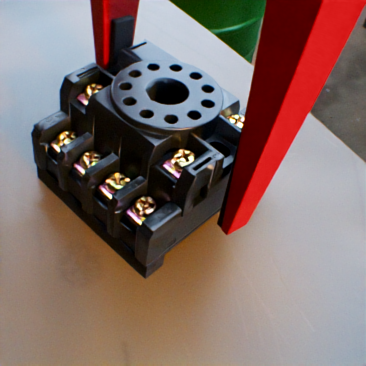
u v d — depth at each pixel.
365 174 0.149
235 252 0.125
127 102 0.113
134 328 0.108
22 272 0.113
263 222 0.132
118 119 0.110
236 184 0.108
